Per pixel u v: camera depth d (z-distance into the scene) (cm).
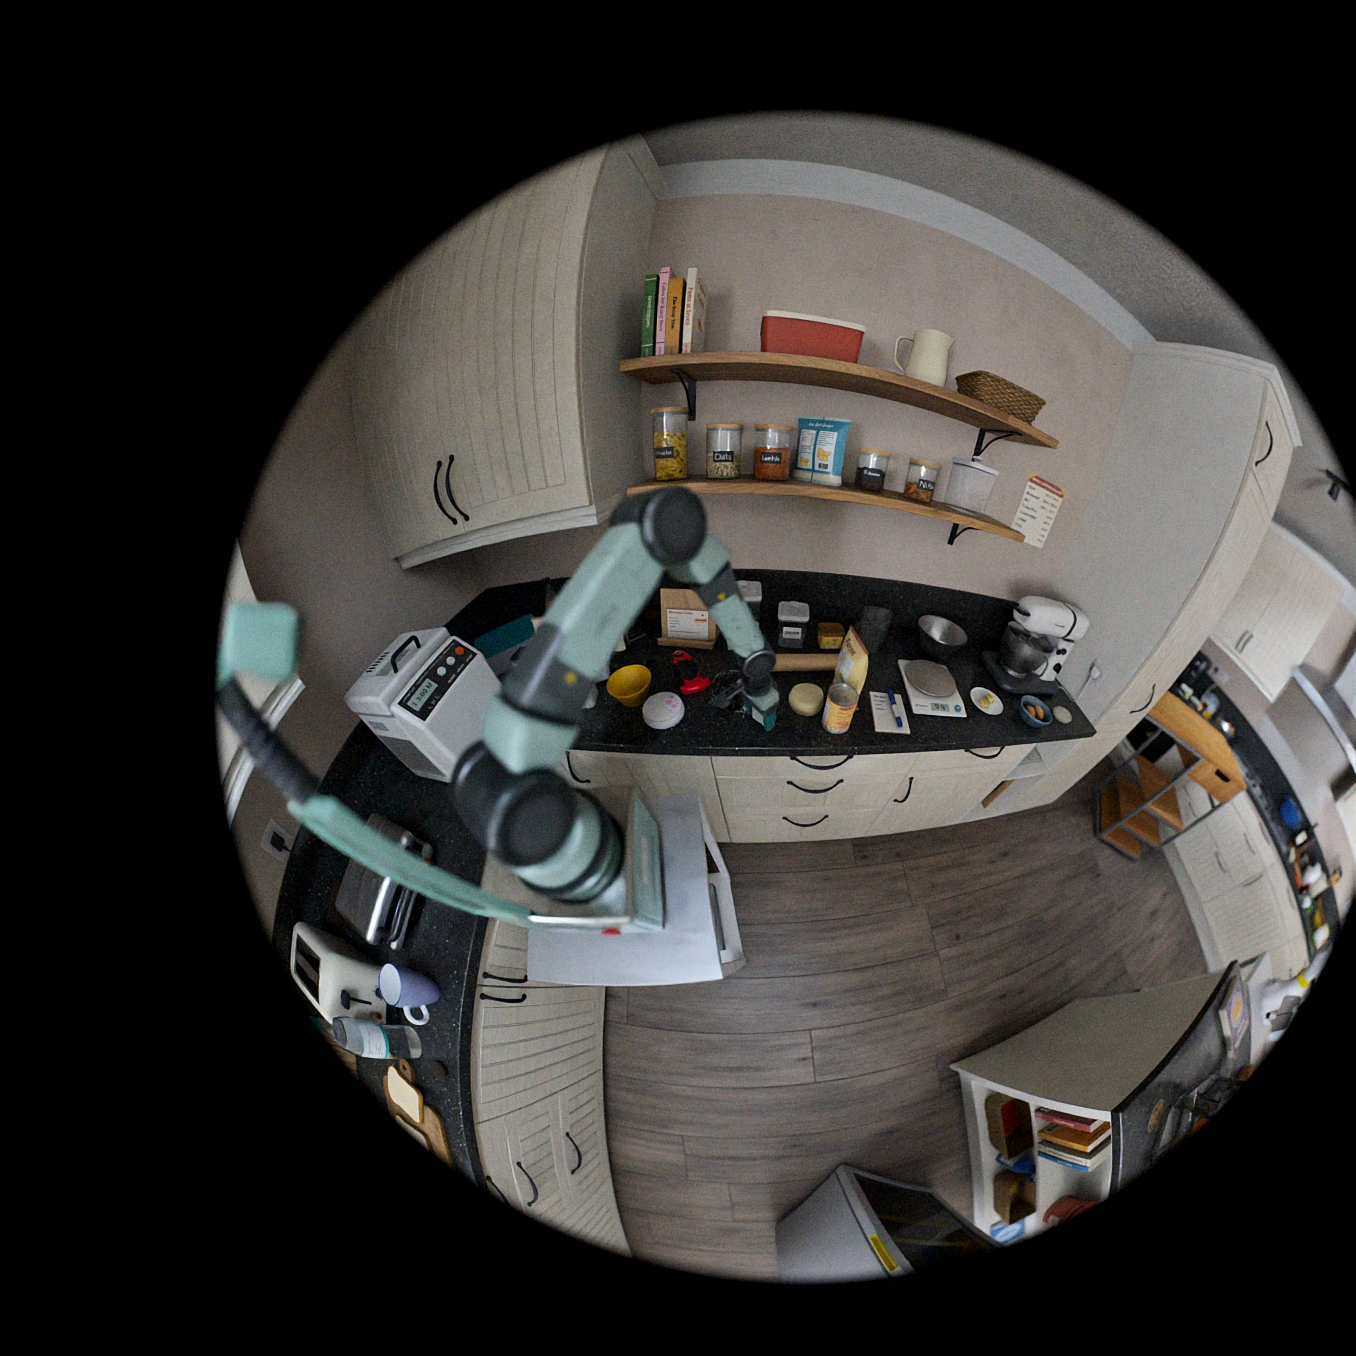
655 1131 41.2
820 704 83.8
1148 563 65.2
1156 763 153.4
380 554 36.6
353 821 7.3
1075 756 110.2
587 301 22.7
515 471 41.4
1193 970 62.2
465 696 49.4
